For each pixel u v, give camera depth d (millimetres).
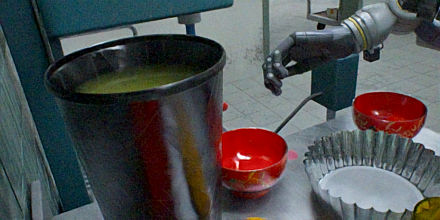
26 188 512
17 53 694
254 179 519
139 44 478
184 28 2894
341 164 621
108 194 385
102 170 366
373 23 565
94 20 696
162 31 2822
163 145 348
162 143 347
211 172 410
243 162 617
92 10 688
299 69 635
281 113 2675
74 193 855
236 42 3156
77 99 319
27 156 612
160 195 377
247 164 611
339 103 815
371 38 574
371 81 3068
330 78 798
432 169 543
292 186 587
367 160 621
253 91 3056
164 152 352
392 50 3712
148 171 359
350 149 619
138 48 478
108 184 375
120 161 352
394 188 564
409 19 558
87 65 446
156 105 325
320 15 4341
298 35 577
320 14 4385
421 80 3015
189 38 464
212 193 426
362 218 467
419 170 566
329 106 826
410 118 685
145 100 316
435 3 408
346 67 782
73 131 359
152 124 333
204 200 415
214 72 353
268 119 2608
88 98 315
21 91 812
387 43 3918
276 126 2512
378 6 572
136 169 356
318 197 524
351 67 789
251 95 2989
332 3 5888
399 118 702
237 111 2753
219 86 381
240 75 3302
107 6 697
